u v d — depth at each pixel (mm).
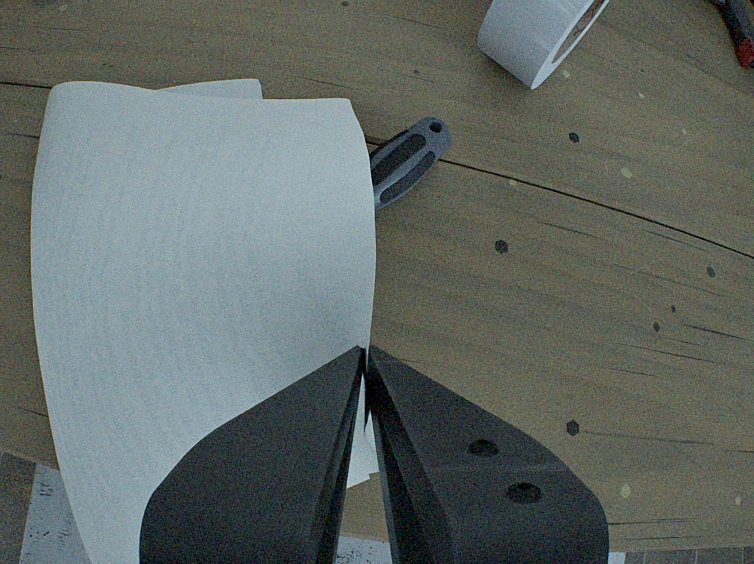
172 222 158
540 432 229
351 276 121
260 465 66
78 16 263
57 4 264
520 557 53
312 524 55
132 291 149
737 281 283
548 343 244
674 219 288
